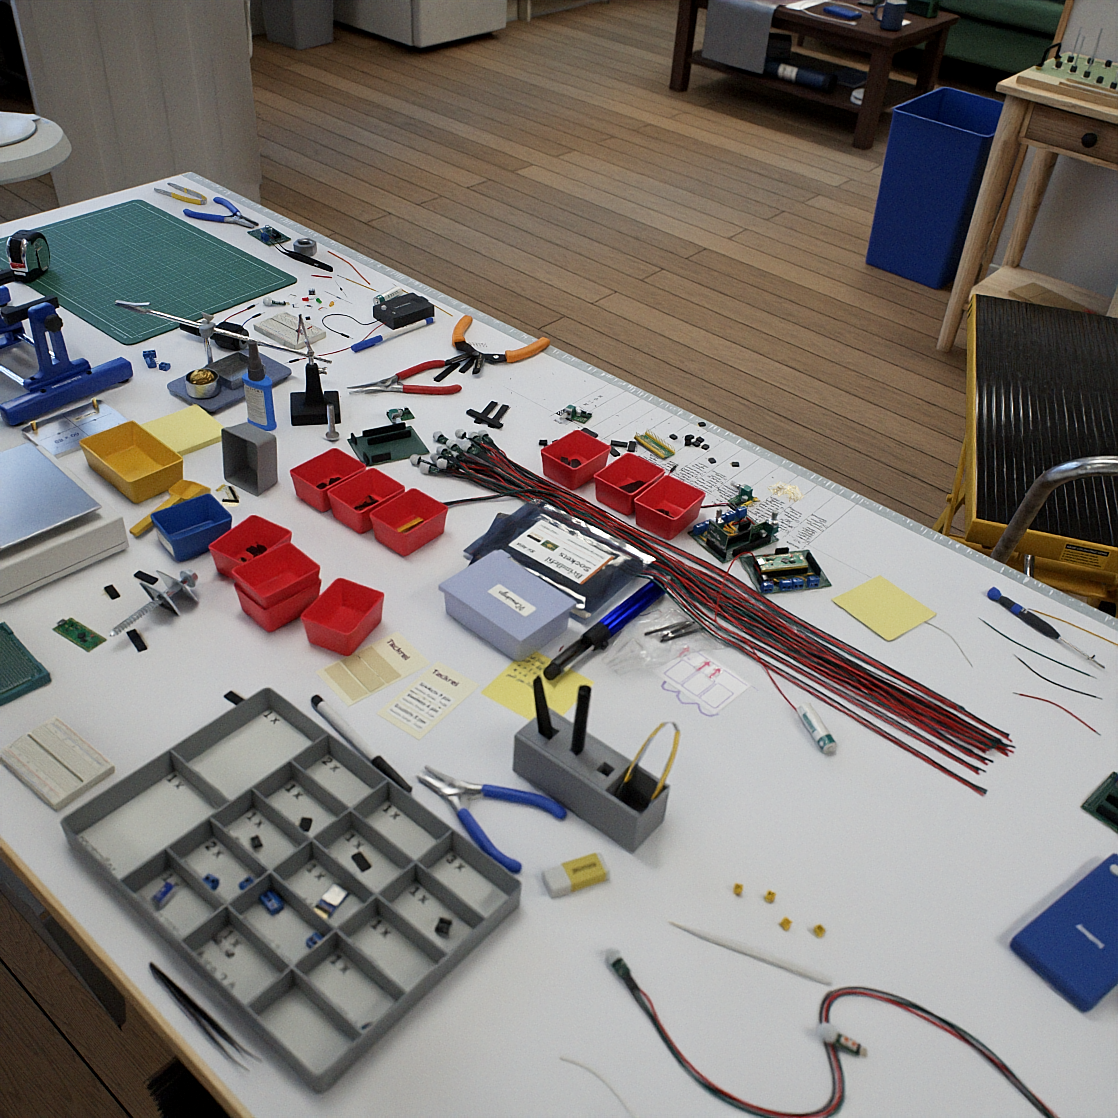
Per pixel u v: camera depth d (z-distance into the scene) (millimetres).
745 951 846
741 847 924
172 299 1585
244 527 1165
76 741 957
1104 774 1009
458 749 987
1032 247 3345
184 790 932
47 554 1097
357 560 1176
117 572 1139
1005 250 3402
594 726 1017
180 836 869
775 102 4880
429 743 990
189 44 3315
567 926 858
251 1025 777
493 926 845
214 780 942
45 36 3155
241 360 1449
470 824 914
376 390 1429
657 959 841
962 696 1075
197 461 1294
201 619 1093
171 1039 777
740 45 4581
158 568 1147
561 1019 800
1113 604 2253
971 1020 819
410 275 3382
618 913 869
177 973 810
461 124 4429
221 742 974
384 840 883
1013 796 983
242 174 3599
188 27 3290
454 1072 767
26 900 1017
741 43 4575
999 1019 821
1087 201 3188
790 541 1245
